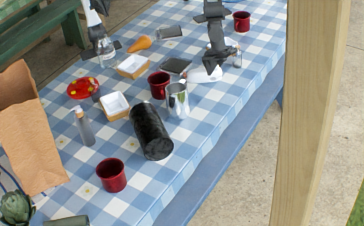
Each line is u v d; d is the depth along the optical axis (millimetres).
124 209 1184
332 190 2020
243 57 1725
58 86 1712
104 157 1359
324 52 602
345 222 1852
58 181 1271
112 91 1639
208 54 1554
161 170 1289
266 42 1801
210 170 1670
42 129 1130
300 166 789
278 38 1818
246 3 2121
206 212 2027
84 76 1747
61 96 1654
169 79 1523
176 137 1397
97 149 1392
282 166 820
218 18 1480
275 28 1890
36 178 1235
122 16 3804
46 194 1252
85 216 1115
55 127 1506
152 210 1194
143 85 1647
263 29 1892
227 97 1532
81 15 3562
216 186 2150
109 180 1189
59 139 1451
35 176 1228
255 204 2027
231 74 1640
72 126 1500
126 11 3879
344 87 2657
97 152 1381
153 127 1300
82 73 1767
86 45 3397
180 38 1900
